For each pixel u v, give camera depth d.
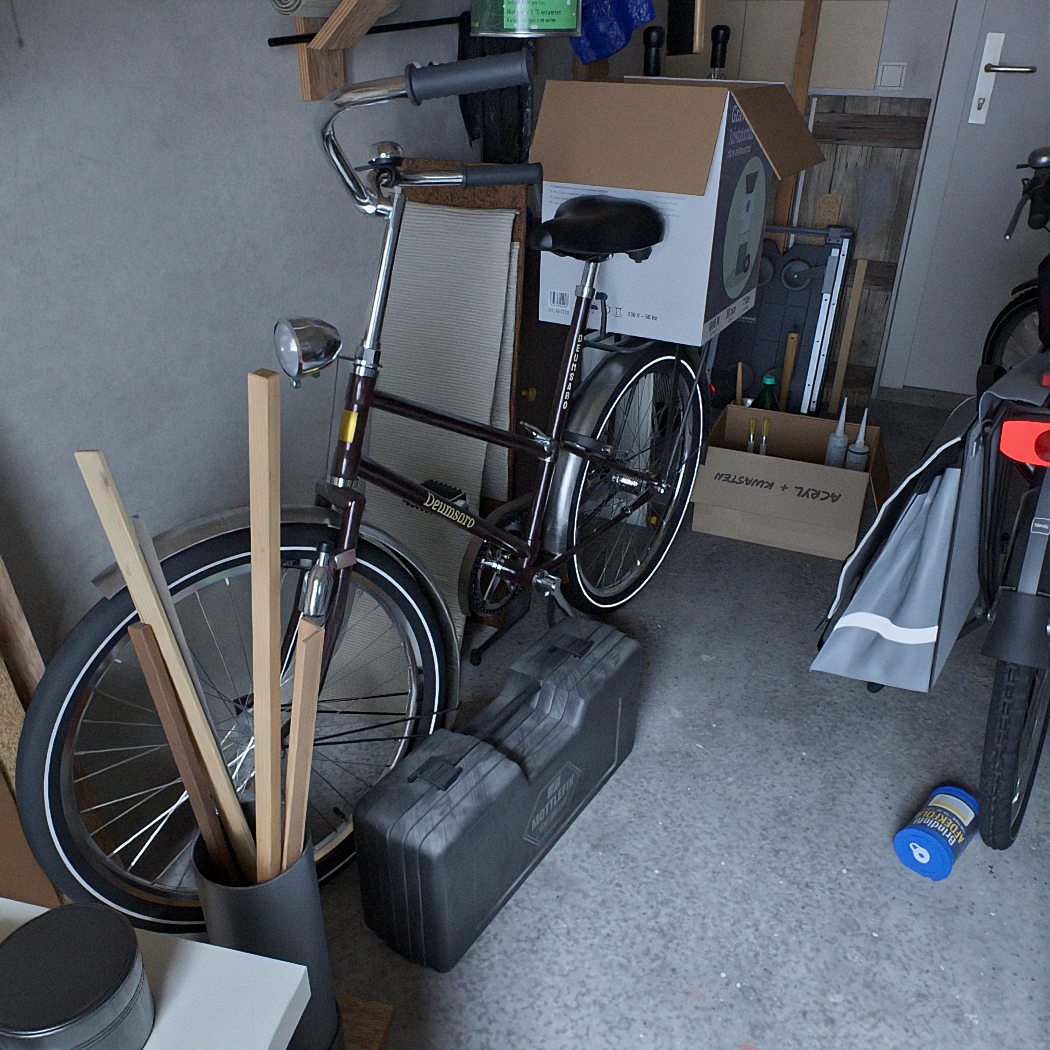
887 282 3.000
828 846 1.508
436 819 1.213
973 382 3.259
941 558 1.260
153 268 1.283
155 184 1.256
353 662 1.910
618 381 1.745
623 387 1.777
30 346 1.134
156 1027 0.727
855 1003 1.269
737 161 1.610
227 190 1.381
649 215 1.541
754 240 1.829
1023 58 2.801
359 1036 1.205
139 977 0.698
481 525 1.526
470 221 1.712
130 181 1.218
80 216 1.160
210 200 1.354
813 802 1.592
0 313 1.089
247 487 1.566
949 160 2.979
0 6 1.013
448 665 1.473
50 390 1.173
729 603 2.128
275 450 0.740
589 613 1.975
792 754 1.695
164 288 1.309
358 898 1.414
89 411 1.235
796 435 2.507
